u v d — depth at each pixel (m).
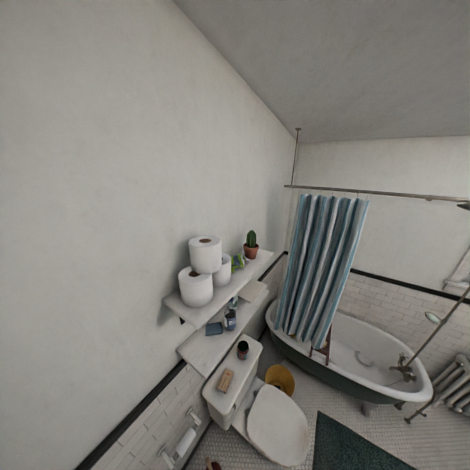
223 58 0.479
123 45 0.269
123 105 0.297
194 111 0.443
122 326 0.403
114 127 0.295
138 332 0.450
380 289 1.431
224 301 0.514
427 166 1.021
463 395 1.185
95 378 0.364
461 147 0.901
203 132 0.492
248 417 0.945
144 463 0.575
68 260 0.281
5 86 0.179
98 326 0.350
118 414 0.439
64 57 0.215
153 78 0.329
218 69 0.474
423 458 0.968
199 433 1.001
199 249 0.454
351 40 0.386
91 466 0.375
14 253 0.220
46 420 0.289
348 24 0.345
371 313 1.540
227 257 0.609
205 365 0.558
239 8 0.328
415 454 0.989
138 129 0.333
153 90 0.336
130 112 0.311
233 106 0.579
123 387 0.438
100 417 0.391
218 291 0.557
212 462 0.954
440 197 0.607
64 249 0.273
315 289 1.050
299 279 1.152
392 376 1.284
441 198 0.606
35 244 0.239
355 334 1.601
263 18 0.349
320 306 1.102
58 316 0.282
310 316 1.213
